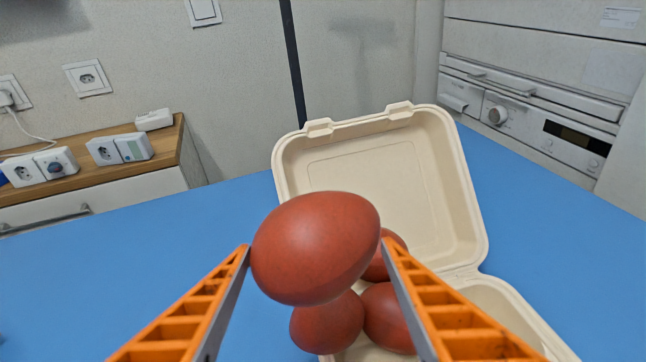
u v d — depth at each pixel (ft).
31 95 2.753
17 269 1.668
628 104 1.922
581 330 1.065
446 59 3.334
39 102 2.794
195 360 0.324
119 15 2.648
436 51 3.487
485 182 1.783
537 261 1.311
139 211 1.972
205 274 1.477
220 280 0.466
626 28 1.820
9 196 2.162
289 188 1.147
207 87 3.122
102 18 2.626
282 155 1.144
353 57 3.382
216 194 2.022
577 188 1.647
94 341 1.259
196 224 1.794
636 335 1.031
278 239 0.505
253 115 3.392
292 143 1.171
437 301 0.413
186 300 0.423
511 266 1.306
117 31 2.698
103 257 1.662
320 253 0.490
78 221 1.964
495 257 1.353
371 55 3.427
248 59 3.100
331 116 3.654
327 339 0.863
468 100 3.186
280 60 3.188
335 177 1.253
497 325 0.341
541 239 1.402
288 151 1.187
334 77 3.433
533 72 2.452
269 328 1.212
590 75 2.069
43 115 2.852
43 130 2.911
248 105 3.323
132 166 2.295
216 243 1.643
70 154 2.266
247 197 1.952
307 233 0.498
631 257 1.271
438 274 1.146
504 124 2.827
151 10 2.692
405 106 1.204
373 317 0.923
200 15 2.770
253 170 3.719
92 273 1.575
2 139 2.855
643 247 1.303
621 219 1.440
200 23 2.812
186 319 0.385
